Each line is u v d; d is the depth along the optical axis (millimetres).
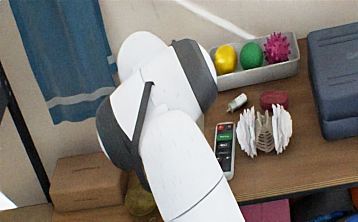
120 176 1472
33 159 1575
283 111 1200
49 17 1315
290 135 1107
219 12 1377
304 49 1329
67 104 1456
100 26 1348
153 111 801
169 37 1424
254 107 1238
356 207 1453
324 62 1126
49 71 1409
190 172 732
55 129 1615
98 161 1520
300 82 1255
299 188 1070
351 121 1083
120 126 809
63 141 1641
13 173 1726
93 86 1424
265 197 1097
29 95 1547
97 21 1317
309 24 1386
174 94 806
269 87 1270
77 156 1555
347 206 1322
